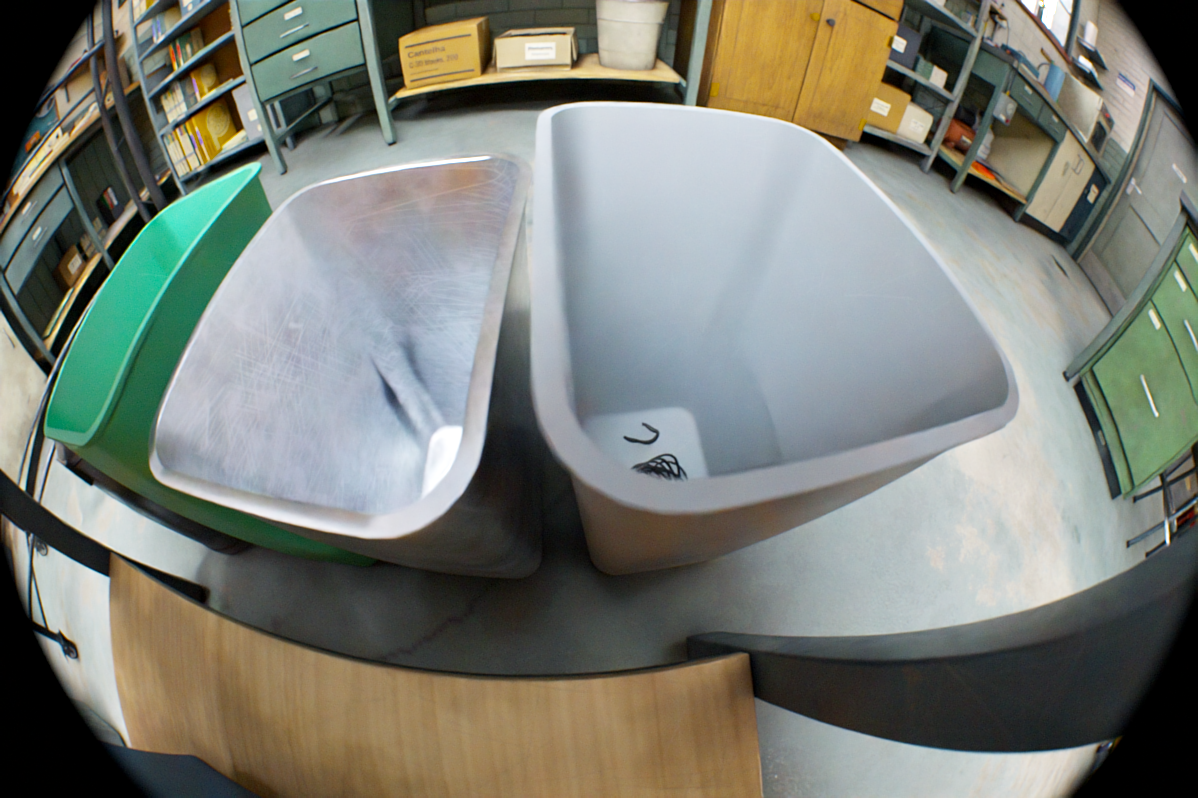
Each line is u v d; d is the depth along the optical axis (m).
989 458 0.514
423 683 0.184
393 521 0.101
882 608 0.385
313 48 0.683
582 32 1.253
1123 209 0.758
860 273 0.212
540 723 0.178
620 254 0.324
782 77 0.997
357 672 0.179
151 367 0.110
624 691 0.194
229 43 0.730
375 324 0.340
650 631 0.385
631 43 1.008
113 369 0.142
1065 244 1.497
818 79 0.987
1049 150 0.938
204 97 0.778
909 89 1.348
